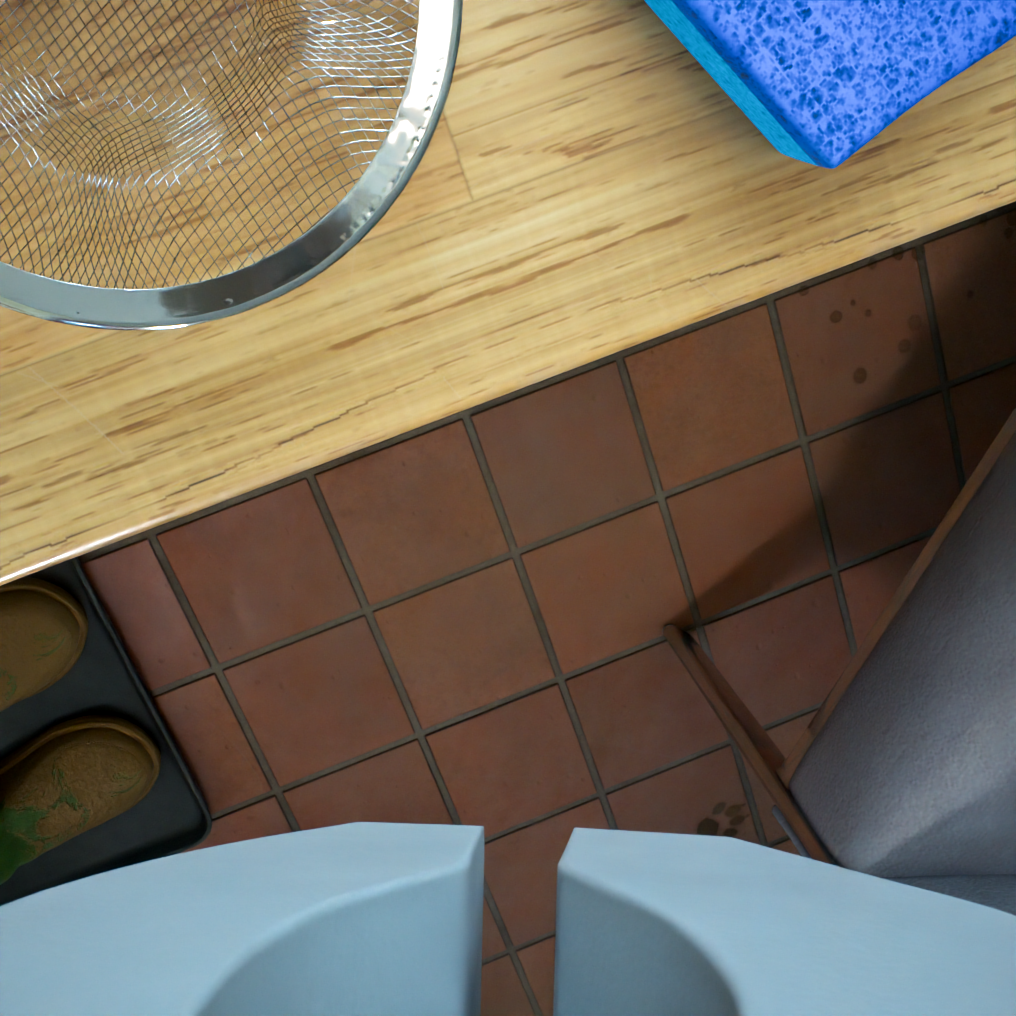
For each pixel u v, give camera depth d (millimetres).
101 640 1235
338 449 271
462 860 89
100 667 1245
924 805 954
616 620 1352
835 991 60
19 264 244
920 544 1396
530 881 1453
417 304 263
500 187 258
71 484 262
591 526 1308
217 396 262
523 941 1483
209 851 90
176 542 1221
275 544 1242
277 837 99
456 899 87
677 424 1284
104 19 232
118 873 79
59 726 1248
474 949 101
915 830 958
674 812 1460
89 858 1319
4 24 229
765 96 236
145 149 242
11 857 1190
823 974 62
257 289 229
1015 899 921
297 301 258
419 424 274
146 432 261
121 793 1241
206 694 1285
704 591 1361
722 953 65
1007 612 939
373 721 1336
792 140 246
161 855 1311
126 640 1246
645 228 267
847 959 64
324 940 72
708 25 229
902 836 962
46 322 249
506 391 275
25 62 232
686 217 268
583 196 262
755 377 1283
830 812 1016
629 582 1338
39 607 1166
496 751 1380
